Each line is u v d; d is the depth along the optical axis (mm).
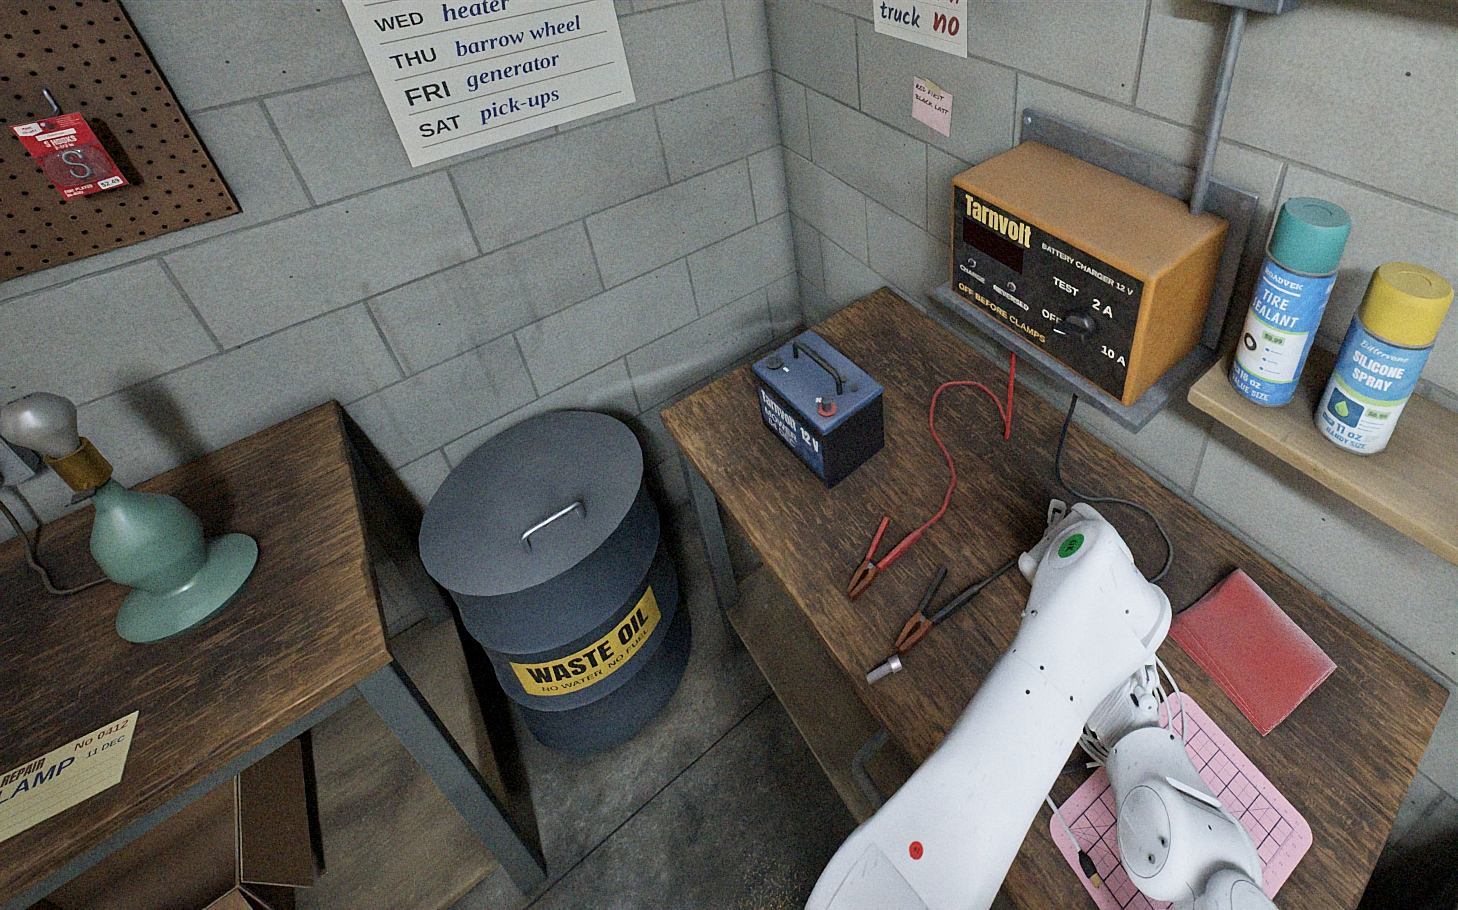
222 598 982
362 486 1367
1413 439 737
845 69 1450
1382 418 694
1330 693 884
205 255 1123
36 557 1062
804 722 1406
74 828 778
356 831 1282
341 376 1320
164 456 1186
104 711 878
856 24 1366
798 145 1724
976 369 1384
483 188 1362
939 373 1379
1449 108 676
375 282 1299
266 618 971
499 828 1213
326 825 1291
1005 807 507
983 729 544
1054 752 541
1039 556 710
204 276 1132
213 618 974
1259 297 741
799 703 1435
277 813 1206
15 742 852
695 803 1443
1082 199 926
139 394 1133
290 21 1085
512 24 1285
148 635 941
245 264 1161
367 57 1162
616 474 1396
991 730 542
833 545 1077
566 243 1515
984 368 1386
